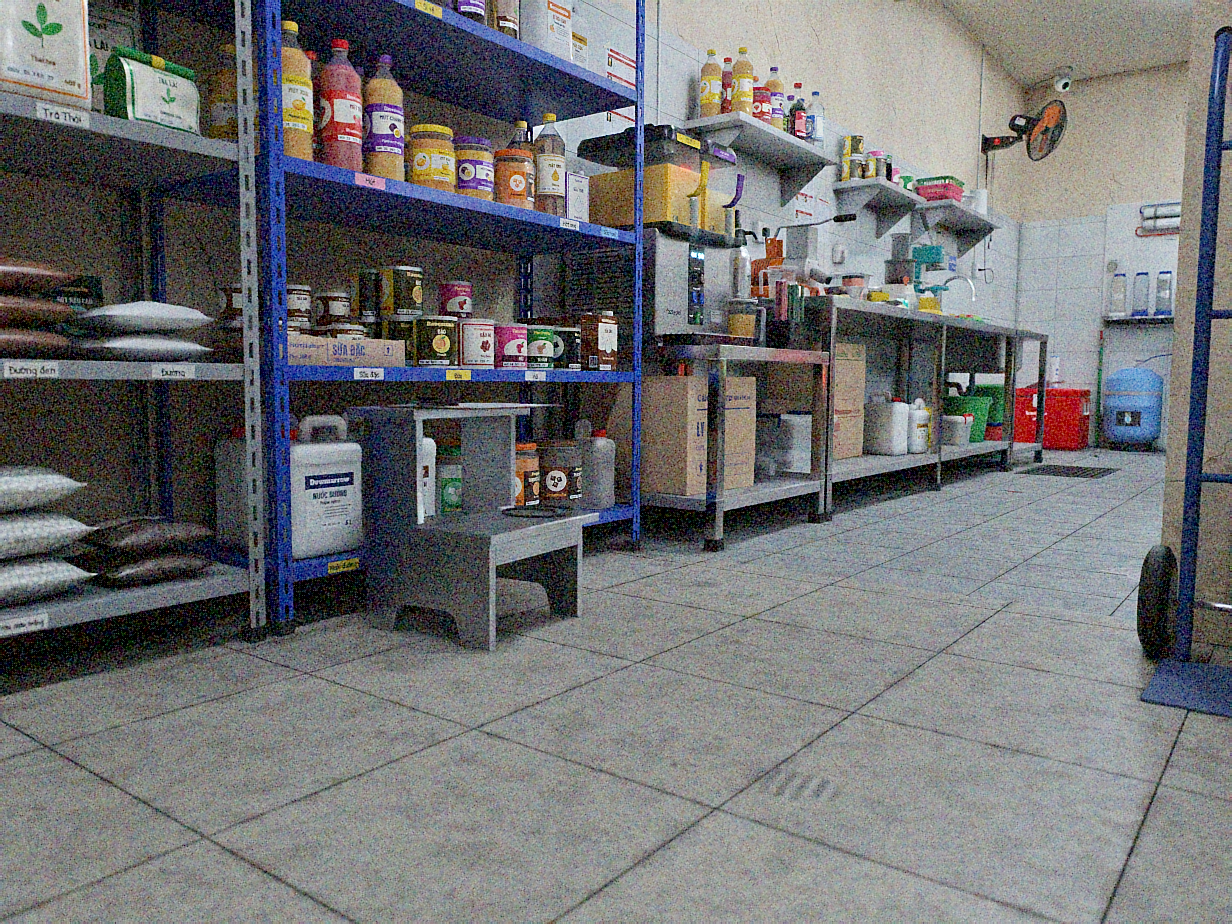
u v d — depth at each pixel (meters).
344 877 0.924
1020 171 7.484
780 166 4.214
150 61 1.589
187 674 1.550
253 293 1.693
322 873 0.931
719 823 1.044
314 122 1.934
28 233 1.814
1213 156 1.554
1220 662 1.666
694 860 0.963
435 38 2.117
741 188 2.971
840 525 3.218
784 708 1.413
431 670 1.582
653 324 2.815
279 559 1.767
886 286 4.785
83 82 1.472
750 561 2.562
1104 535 3.053
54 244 1.853
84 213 1.894
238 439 1.958
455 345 2.138
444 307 2.408
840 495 4.069
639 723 1.346
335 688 1.486
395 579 1.807
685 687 1.505
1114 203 7.127
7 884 0.906
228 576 1.707
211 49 2.086
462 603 1.721
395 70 2.339
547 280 3.022
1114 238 7.127
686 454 2.782
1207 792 1.134
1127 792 1.132
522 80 2.409
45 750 1.231
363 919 0.853
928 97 5.721
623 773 1.174
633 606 2.041
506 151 2.275
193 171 1.741
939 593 2.192
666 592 2.179
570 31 2.385
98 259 1.920
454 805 1.082
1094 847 0.997
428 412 1.748
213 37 2.088
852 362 3.987
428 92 2.517
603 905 0.879
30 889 0.898
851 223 4.905
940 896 0.899
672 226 2.761
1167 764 1.216
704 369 3.822
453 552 1.724
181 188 1.901
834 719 1.368
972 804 1.096
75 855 0.962
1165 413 7.006
